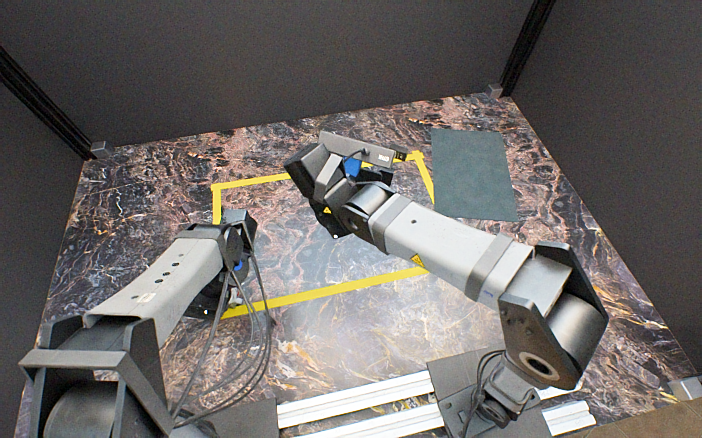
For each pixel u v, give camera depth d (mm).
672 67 623
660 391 660
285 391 667
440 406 602
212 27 781
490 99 1120
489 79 1095
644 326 728
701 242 629
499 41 977
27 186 771
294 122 1066
